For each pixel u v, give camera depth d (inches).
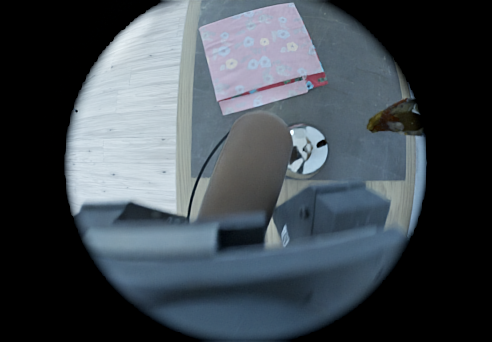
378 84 8.95
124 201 2.40
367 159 9.12
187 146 10.16
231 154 4.78
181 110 10.16
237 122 5.01
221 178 4.73
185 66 10.10
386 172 9.01
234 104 9.70
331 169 9.33
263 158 4.82
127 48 43.49
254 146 4.78
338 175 9.30
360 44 8.98
